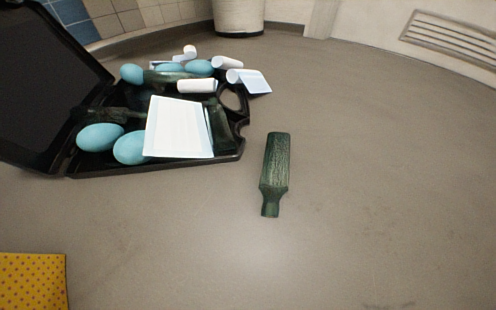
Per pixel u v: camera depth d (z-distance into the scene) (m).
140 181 0.240
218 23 0.718
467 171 0.236
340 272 0.156
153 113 0.279
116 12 0.513
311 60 0.548
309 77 0.456
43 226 0.182
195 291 0.146
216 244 0.183
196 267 0.164
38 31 0.233
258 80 0.384
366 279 0.147
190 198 0.223
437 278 0.134
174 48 0.664
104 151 0.277
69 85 0.300
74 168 0.246
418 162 0.255
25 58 0.211
